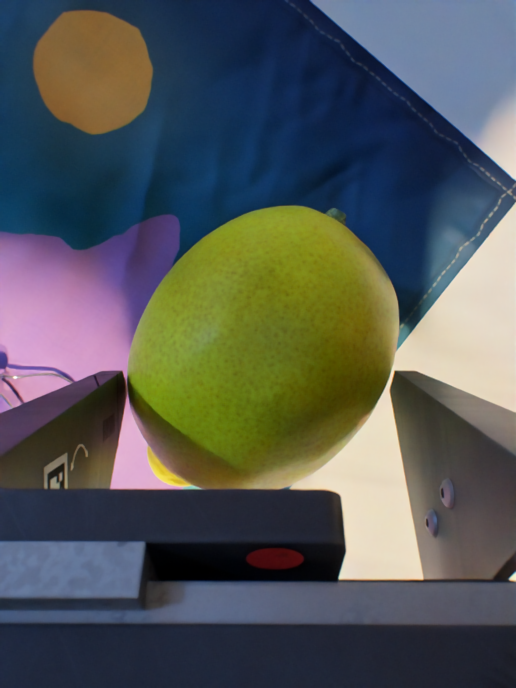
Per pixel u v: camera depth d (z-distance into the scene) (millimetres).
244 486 164
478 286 223
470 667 65
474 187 217
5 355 211
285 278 149
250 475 159
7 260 207
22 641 67
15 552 70
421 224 218
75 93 202
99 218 208
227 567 77
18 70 200
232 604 70
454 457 121
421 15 209
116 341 214
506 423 113
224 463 156
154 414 159
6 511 73
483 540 105
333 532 71
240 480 161
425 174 215
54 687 64
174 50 203
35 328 211
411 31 209
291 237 155
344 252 157
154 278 212
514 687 64
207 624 68
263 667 65
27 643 67
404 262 219
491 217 219
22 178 204
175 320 156
